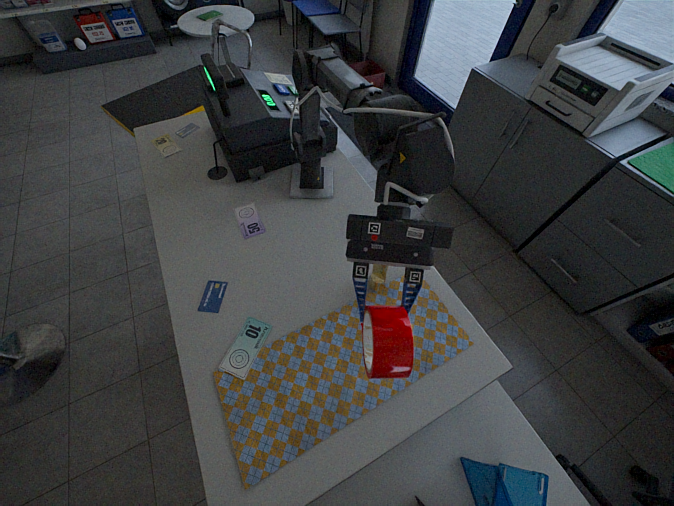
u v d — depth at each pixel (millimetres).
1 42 3031
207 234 817
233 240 806
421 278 389
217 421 566
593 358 1518
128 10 3086
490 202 1874
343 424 563
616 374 1476
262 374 612
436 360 632
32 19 2993
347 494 636
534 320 1630
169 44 3504
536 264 1738
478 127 1738
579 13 1452
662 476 1248
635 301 1607
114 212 2033
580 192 1418
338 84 428
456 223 2012
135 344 1532
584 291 1533
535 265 1747
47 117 2649
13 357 1413
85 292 1694
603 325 1608
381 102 352
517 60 1677
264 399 586
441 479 653
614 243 1319
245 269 756
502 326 1608
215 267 758
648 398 1416
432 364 627
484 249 1894
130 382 1430
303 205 881
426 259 385
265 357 631
